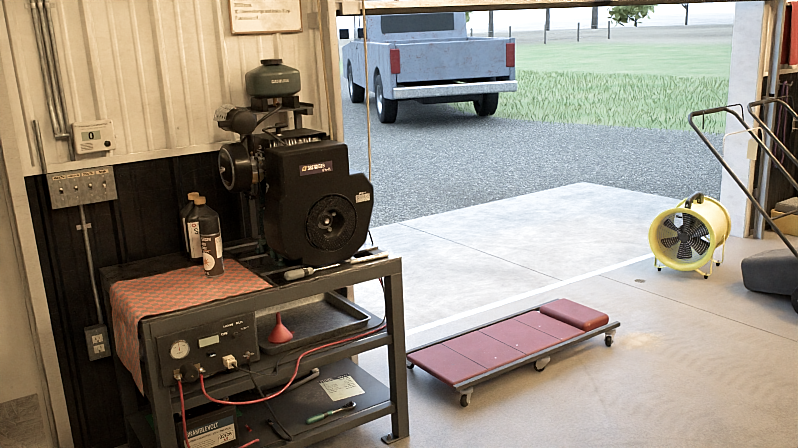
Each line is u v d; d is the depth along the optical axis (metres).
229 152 2.334
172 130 2.604
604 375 3.092
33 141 2.361
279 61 2.640
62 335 2.532
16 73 2.300
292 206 2.327
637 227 5.216
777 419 2.703
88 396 2.646
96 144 2.436
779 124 4.733
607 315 3.408
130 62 2.496
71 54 2.389
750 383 2.971
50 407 2.628
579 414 2.798
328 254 2.438
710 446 2.555
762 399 2.846
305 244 2.381
